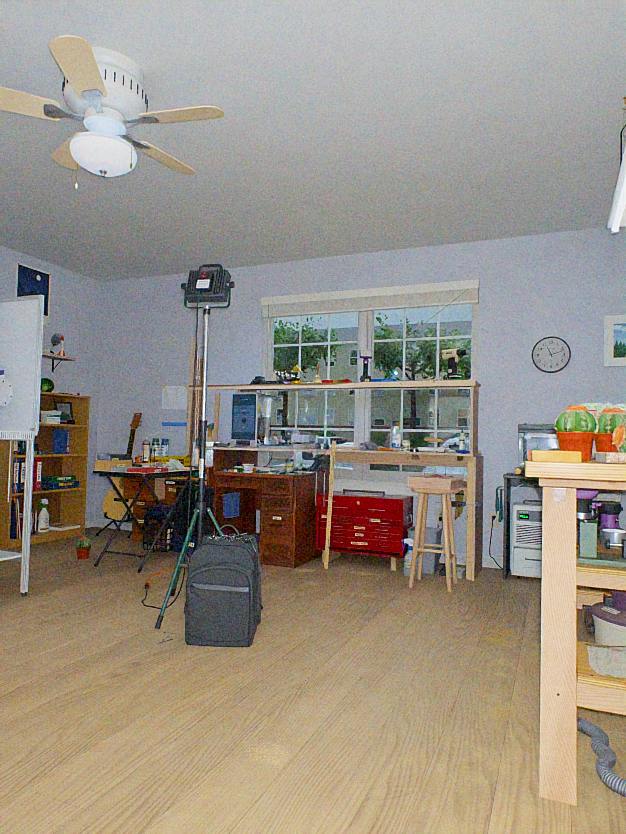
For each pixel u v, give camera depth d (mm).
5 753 1618
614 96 2526
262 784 1500
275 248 4640
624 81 2421
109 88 2288
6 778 1501
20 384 3316
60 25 2167
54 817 1352
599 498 2827
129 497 4807
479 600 3315
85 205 3860
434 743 1725
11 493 4476
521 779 1550
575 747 1468
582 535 1821
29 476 3211
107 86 2281
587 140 2894
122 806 1398
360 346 4739
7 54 2340
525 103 2593
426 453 3966
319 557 4429
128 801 1418
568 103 2585
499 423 4239
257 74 2431
